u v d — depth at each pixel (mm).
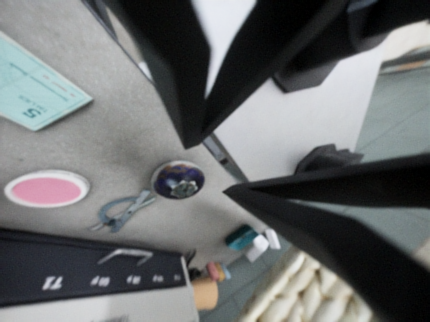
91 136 148
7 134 121
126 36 667
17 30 97
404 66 1407
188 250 374
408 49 1746
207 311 499
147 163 192
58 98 118
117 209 210
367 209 559
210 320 477
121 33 655
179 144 197
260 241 504
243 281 528
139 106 152
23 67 102
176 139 191
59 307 137
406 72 1339
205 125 62
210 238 392
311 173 53
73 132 140
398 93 1113
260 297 106
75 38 110
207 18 144
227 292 520
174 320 206
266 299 104
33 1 94
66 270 162
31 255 151
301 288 102
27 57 101
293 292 102
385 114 973
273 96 234
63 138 139
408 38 1626
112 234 232
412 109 909
